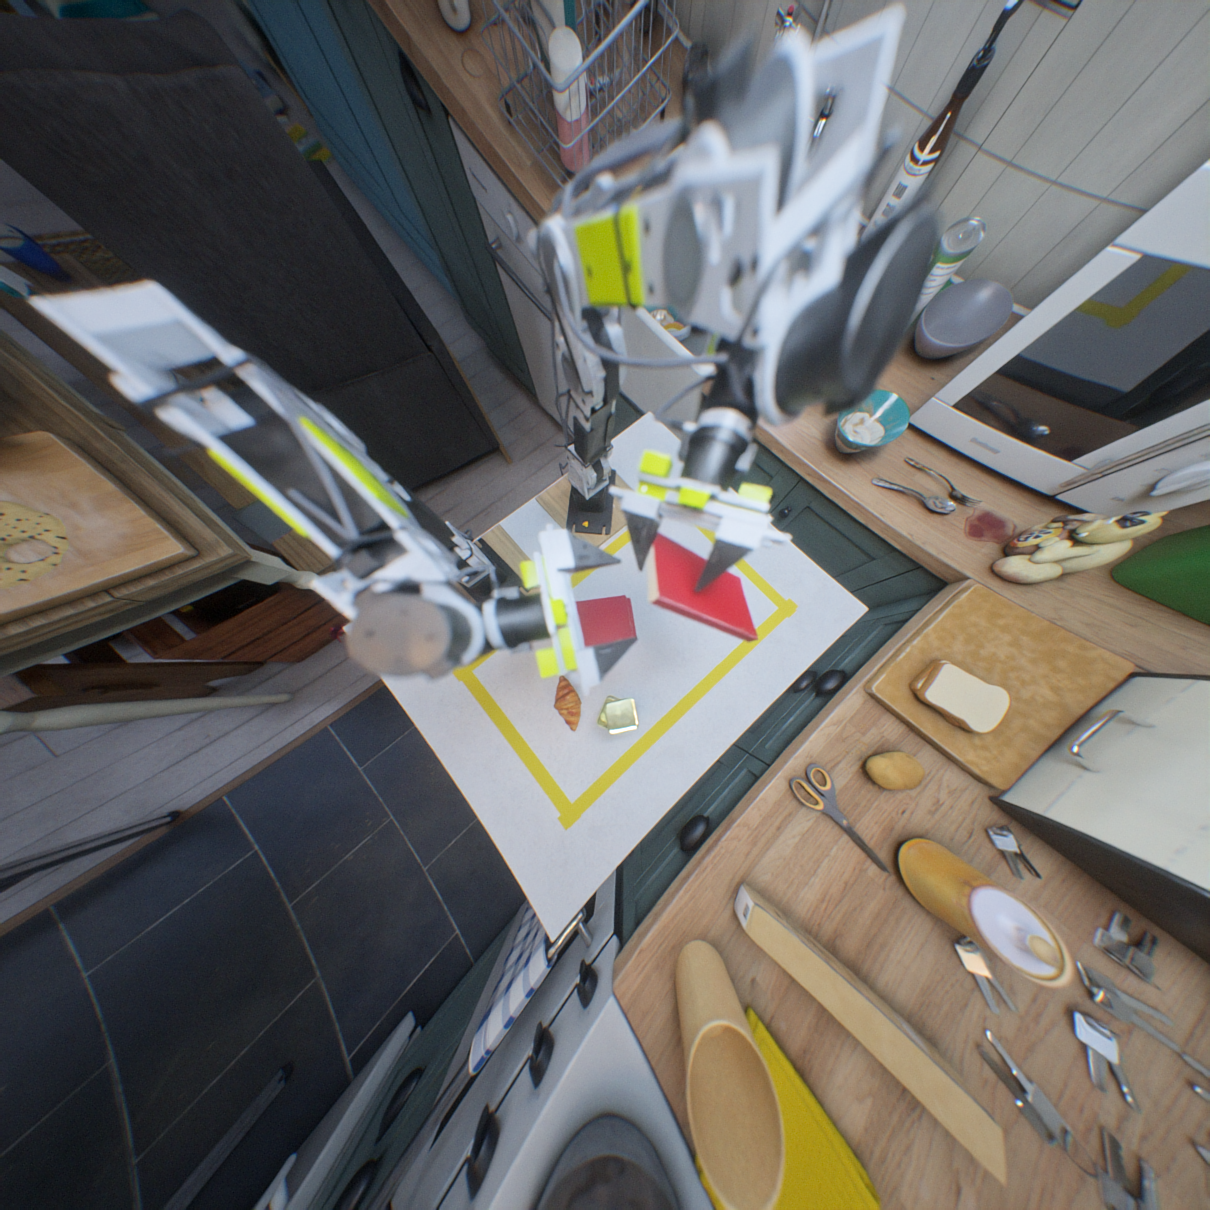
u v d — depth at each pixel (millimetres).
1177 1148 509
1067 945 541
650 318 851
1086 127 713
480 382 1926
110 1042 1263
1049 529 642
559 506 757
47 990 1296
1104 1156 503
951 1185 490
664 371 901
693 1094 433
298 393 318
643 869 713
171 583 838
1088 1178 499
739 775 713
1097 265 551
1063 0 691
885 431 712
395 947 1276
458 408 1403
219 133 833
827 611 709
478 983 1012
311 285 984
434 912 1295
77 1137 1228
